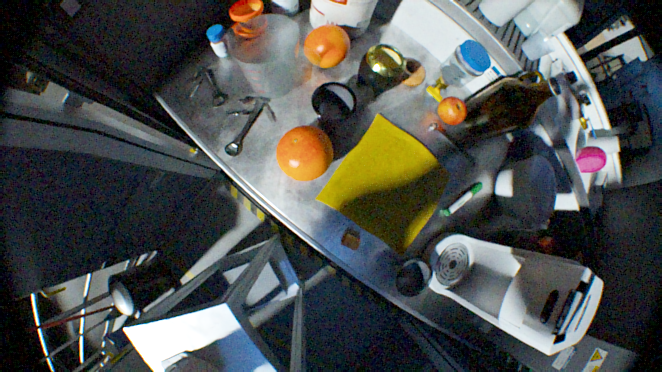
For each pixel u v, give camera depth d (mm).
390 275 430
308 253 1343
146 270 953
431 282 404
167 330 338
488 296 325
